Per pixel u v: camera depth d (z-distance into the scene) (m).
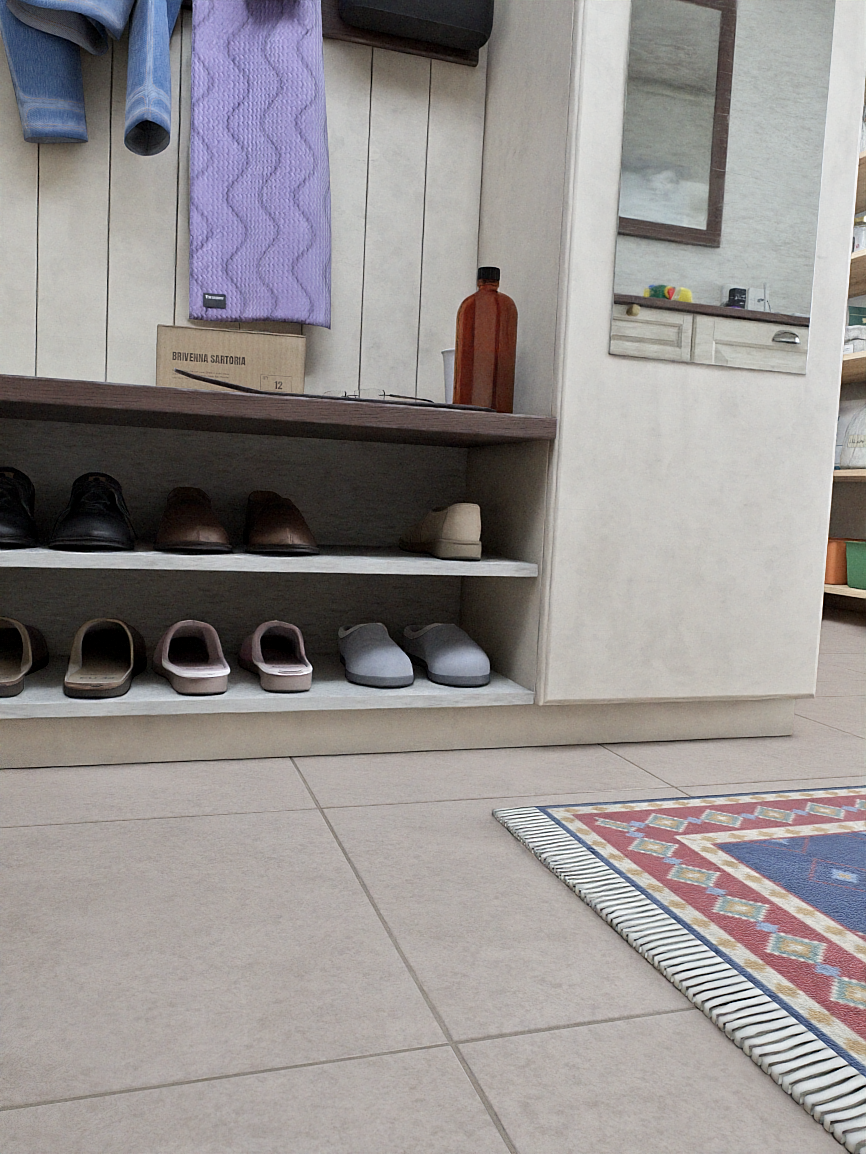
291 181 1.375
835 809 1.102
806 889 0.864
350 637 1.391
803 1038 0.619
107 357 1.394
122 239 1.385
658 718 1.407
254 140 1.378
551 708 1.350
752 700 1.456
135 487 1.427
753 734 1.463
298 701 1.203
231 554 1.208
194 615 1.471
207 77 1.356
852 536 3.471
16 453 1.371
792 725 1.484
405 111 1.497
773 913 0.809
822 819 1.064
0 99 1.319
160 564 1.144
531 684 1.314
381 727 1.272
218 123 1.371
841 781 1.247
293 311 1.396
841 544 3.090
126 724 1.168
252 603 1.498
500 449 1.444
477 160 1.541
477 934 0.762
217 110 1.368
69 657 1.320
